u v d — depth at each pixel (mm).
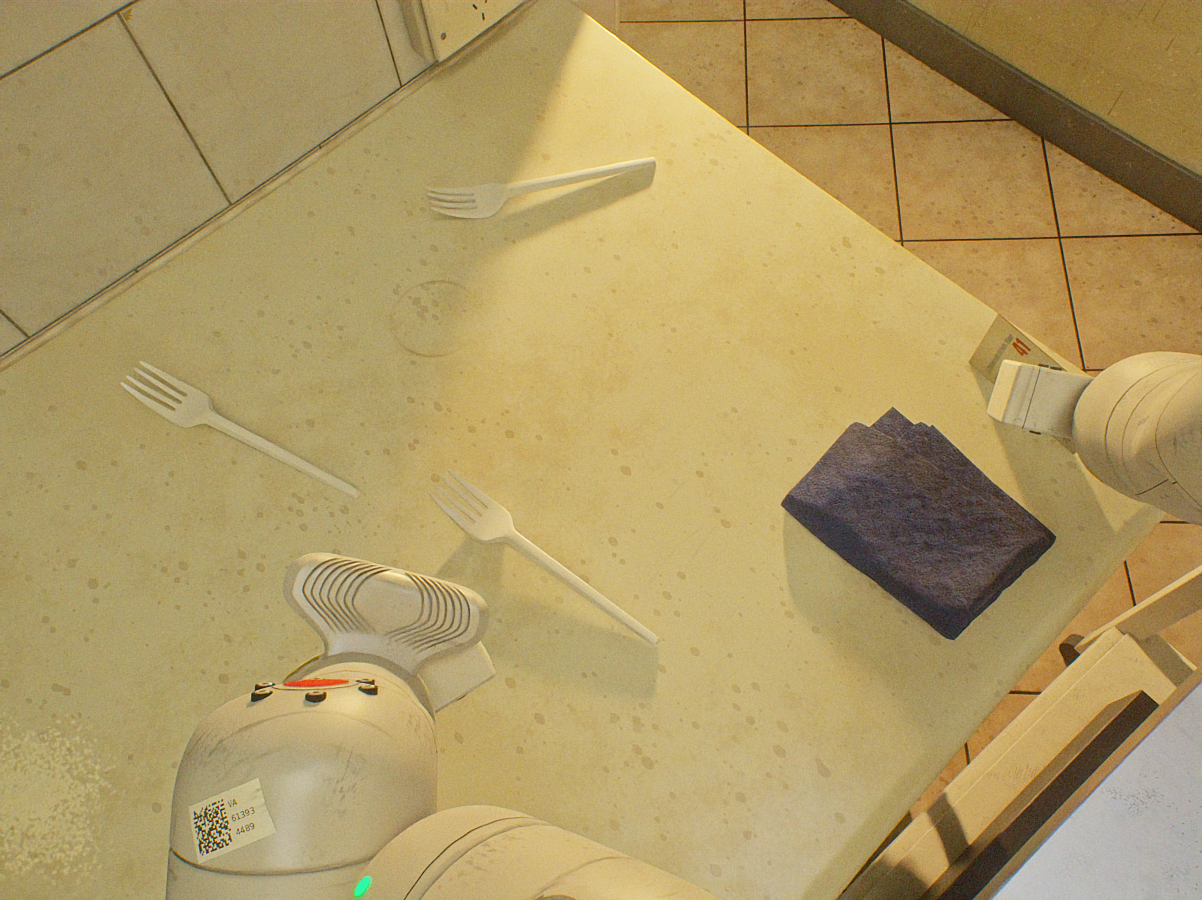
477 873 200
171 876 263
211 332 878
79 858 700
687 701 732
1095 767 1281
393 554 787
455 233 919
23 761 728
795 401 837
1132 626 1439
